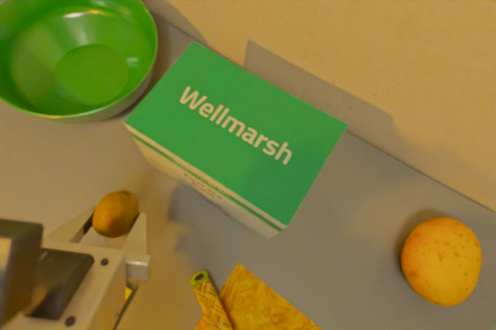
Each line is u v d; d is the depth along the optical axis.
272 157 0.316
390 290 0.388
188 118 0.332
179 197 0.428
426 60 0.317
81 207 0.424
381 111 0.402
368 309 0.380
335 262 0.398
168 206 0.424
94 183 0.436
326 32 0.360
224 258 0.400
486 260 0.402
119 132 0.464
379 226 0.415
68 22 0.503
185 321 0.375
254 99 0.341
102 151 0.453
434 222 0.379
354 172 0.441
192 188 0.411
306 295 0.385
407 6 0.290
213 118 0.332
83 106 0.470
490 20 0.264
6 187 0.434
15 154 0.451
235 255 0.401
